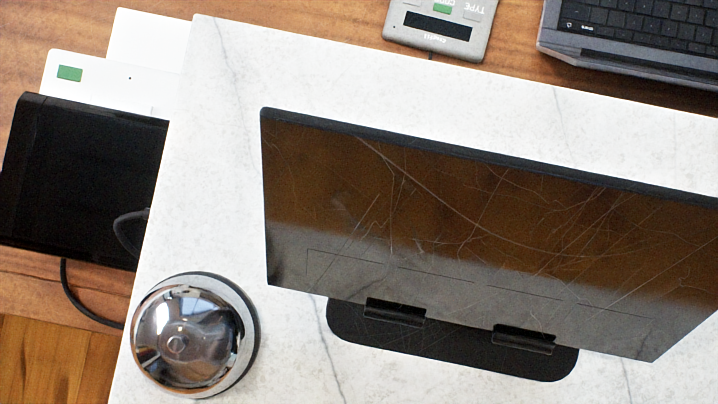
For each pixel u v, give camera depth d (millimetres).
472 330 516
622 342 470
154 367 480
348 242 423
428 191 365
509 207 365
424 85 529
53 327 1569
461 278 435
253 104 529
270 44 530
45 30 843
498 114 529
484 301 455
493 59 843
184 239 526
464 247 405
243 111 529
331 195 384
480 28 822
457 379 523
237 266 525
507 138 528
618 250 380
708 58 833
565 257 395
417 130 528
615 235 369
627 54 832
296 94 529
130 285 834
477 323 483
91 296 833
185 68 530
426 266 430
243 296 512
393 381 522
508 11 845
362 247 425
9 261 834
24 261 834
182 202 527
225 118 529
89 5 844
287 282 481
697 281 392
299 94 529
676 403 522
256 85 529
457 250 409
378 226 402
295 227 419
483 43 822
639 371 523
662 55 832
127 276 834
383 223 398
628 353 482
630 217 354
